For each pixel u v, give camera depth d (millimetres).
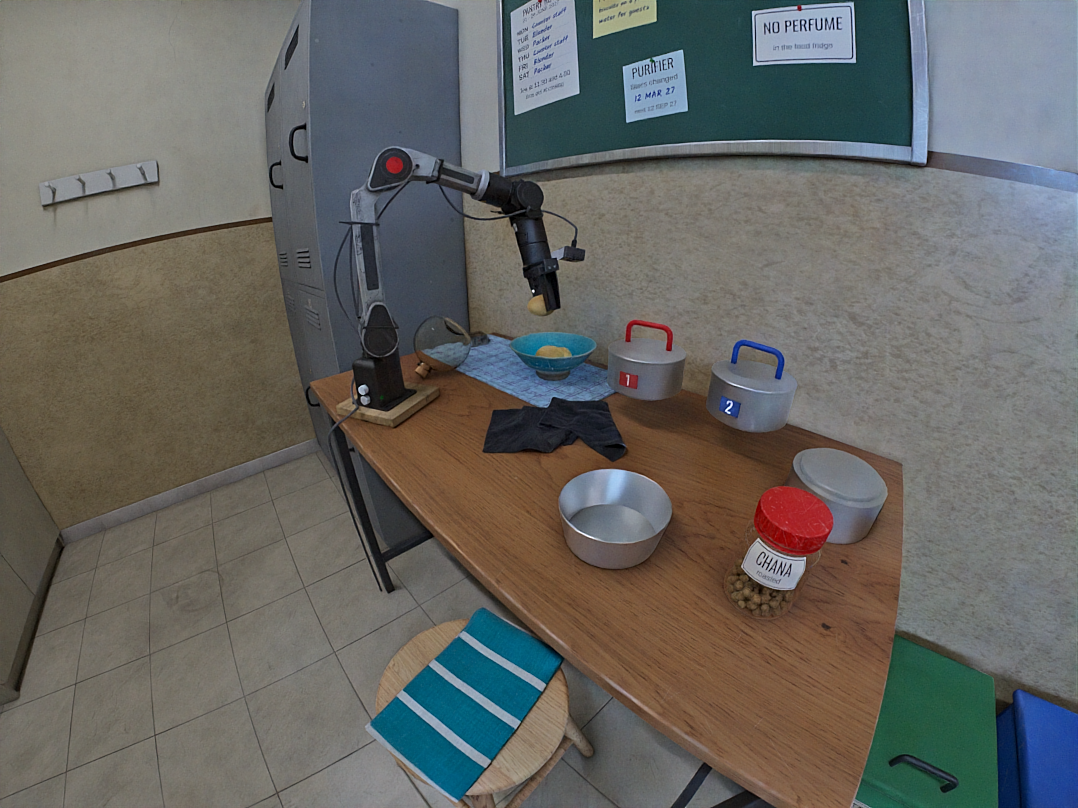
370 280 584
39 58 506
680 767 588
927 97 270
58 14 481
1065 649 215
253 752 560
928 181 324
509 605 322
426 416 654
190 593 963
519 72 763
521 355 735
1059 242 209
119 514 1182
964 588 369
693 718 202
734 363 508
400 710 418
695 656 249
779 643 244
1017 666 276
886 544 315
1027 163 212
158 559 1065
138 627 779
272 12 1039
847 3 286
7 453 750
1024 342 275
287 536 1295
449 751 370
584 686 816
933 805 179
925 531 426
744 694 211
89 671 578
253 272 1436
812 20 333
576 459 527
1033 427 278
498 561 360
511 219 706
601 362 888
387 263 998
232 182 1246
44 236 759
